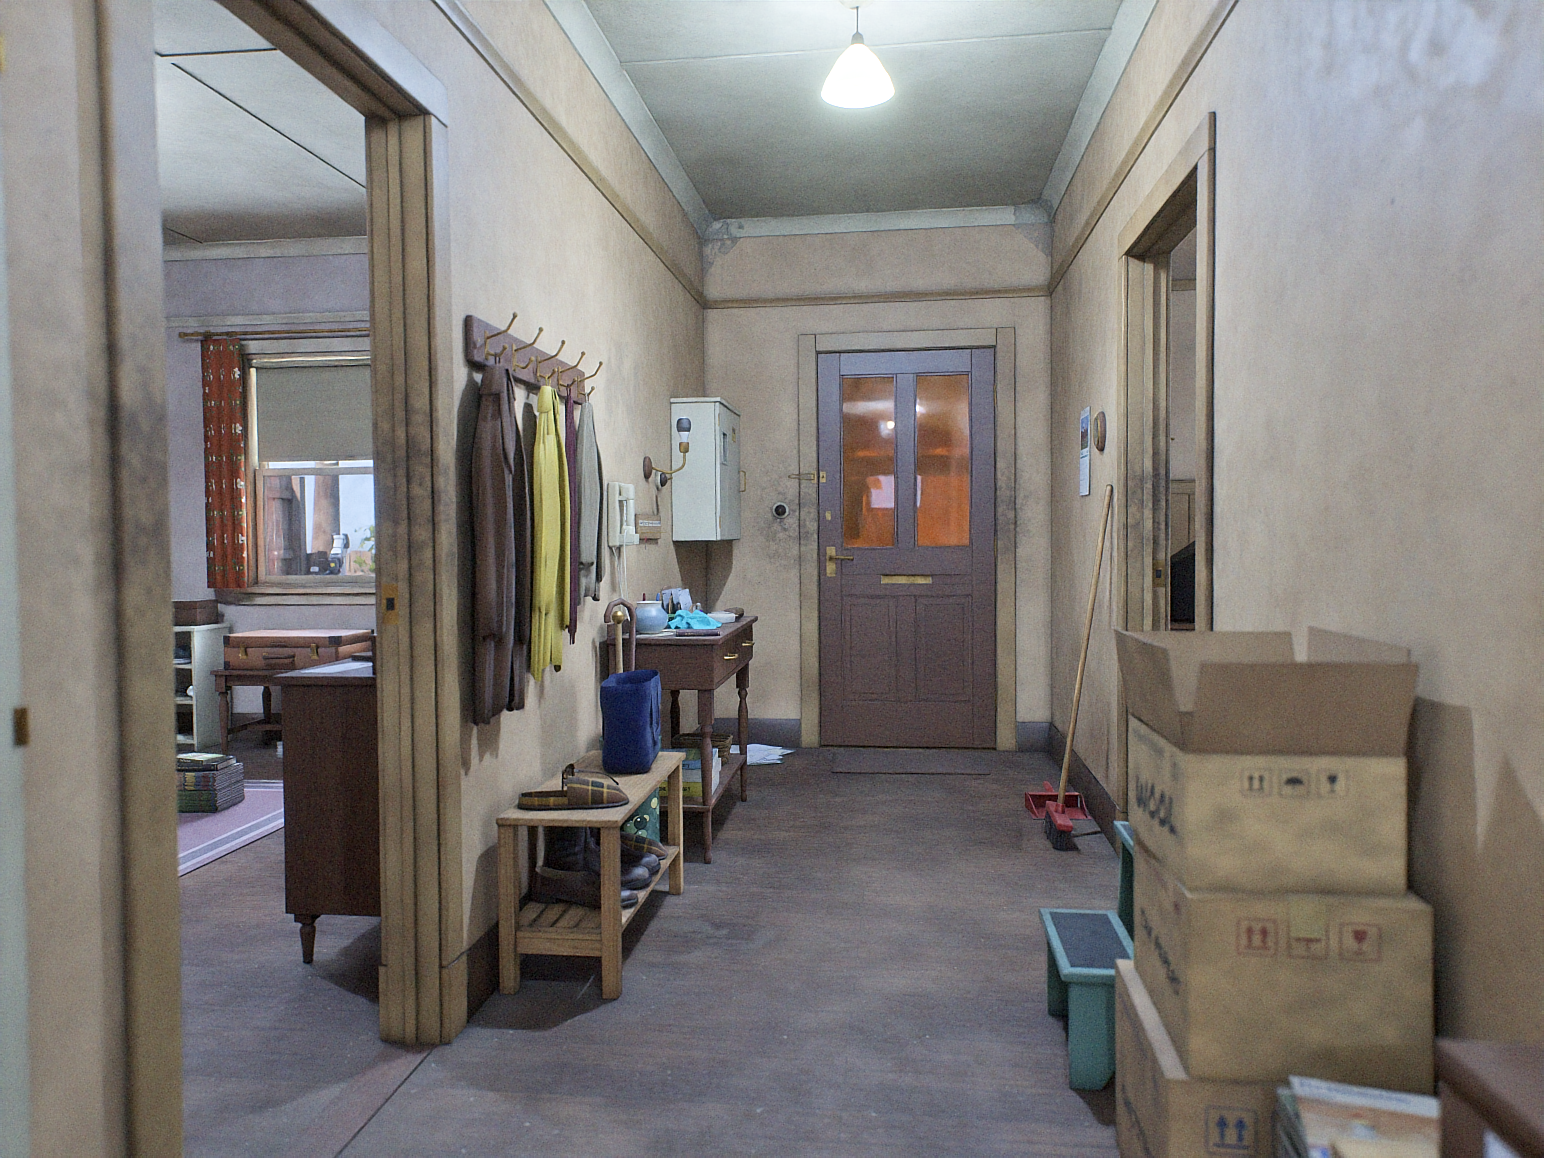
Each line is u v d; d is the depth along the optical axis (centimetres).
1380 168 173.7
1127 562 365.7
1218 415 260.9
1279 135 219.3
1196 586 274.1
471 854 259.8
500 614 256.6
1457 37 150.3
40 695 131.0
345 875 284.0
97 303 140.6
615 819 262.3
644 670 339.8
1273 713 155.0
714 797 381.9
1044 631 553.2
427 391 237.8
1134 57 353.5
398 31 225.3
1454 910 151.9
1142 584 364.8
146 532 146.5
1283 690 153.5
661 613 375.2
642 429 433.8
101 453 141.0
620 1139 203.5
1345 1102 140.5
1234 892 158.3
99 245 141.1
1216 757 158.5
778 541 569.4
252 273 602.4
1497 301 140.1
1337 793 157.0
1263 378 228.8
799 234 562.6
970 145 457.2
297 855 285.5
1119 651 191.9
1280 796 157.7
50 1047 132.7
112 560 142.8
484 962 263.0
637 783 300.0
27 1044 126.8
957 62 376.8
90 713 138.9
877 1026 248.3
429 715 240.1
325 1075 229.2
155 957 148.1
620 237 401.8
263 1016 257.8
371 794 282.4
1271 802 157.9
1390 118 170.3
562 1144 202.1
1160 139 318.3
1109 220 395.2
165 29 349.3
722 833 408.4
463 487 256.1
